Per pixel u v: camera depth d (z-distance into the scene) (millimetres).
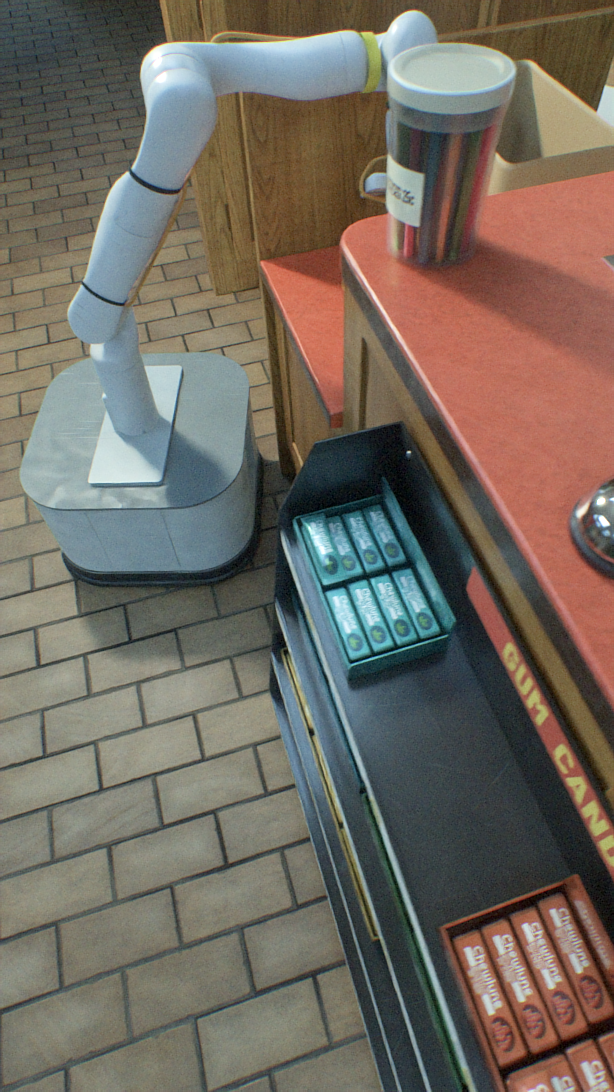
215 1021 1070
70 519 1344
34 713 1381
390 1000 806
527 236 718
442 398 576
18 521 1675
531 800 624
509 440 546
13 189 2652
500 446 542
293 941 1131
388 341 649
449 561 689
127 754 1326
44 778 1303
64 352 2052
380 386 797
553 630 470
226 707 1377
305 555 757
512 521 499
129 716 1372
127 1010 1082
